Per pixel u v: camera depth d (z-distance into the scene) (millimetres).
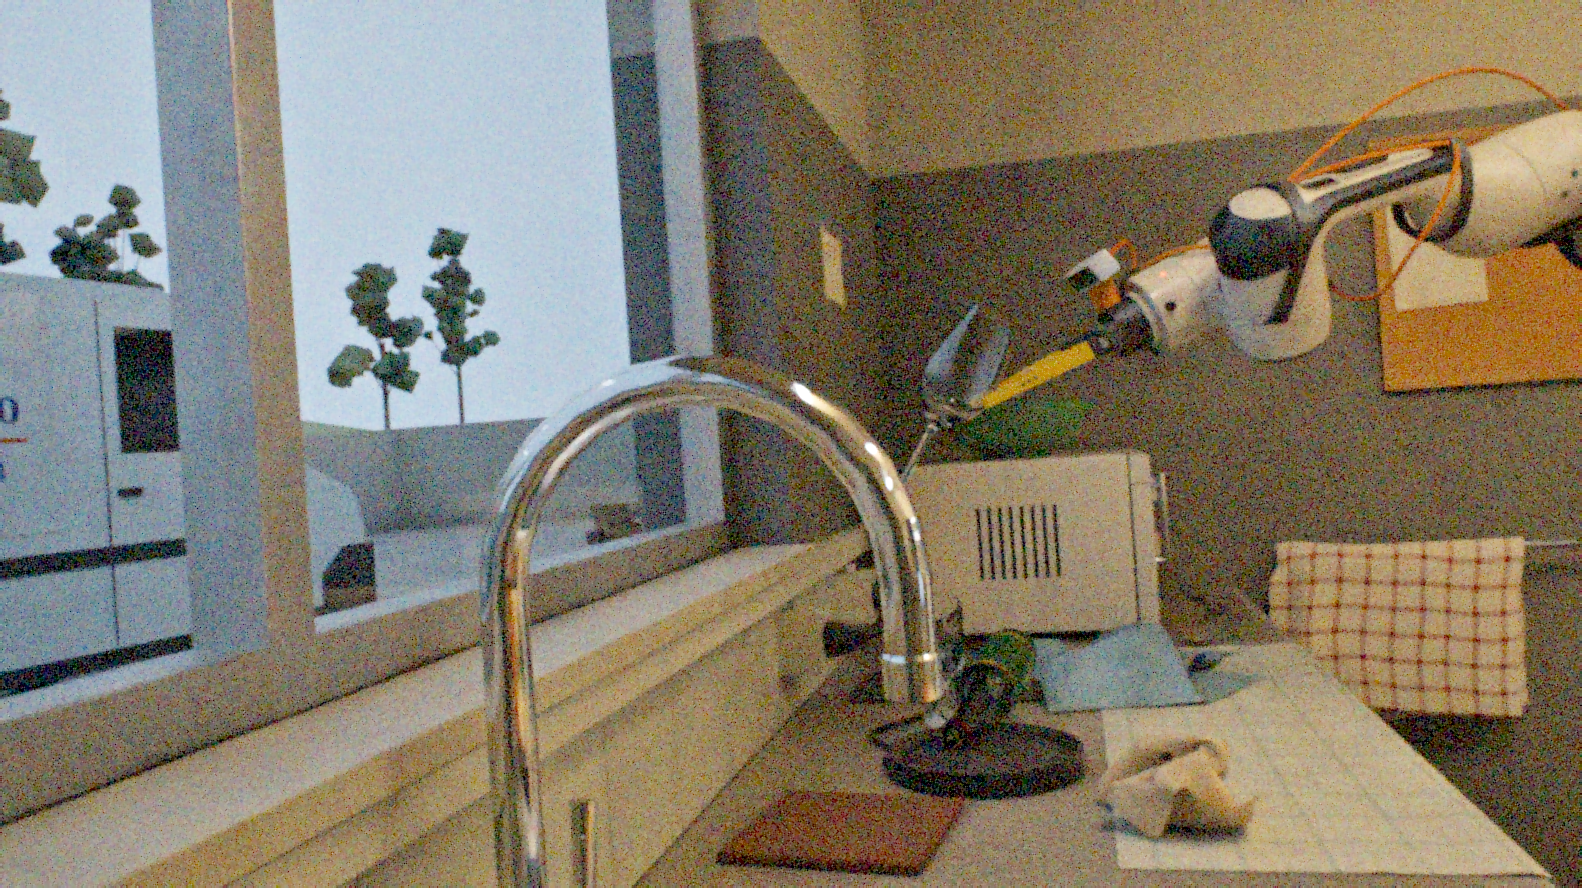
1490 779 2093
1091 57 2234
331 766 513
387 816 547
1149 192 2213
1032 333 2265
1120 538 1722
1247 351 1191
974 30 2283
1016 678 1220
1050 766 1029
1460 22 2089
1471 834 852
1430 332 2095
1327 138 2141
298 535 650
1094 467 1729
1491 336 2073
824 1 1953
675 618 933
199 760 540
